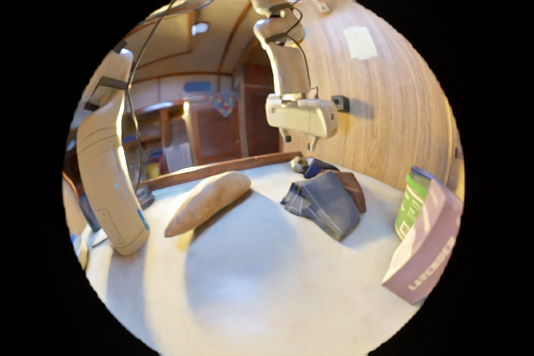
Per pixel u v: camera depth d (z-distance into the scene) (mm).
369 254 94
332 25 132
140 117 890
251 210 200
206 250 125
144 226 124
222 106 1094
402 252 52
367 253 96
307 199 178
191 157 1292
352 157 346
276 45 138
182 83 970
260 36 127
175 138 1491
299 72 172
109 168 65
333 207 157
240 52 832
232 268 106
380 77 147
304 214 174
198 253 120
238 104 1182
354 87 245
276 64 172
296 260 112
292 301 71
